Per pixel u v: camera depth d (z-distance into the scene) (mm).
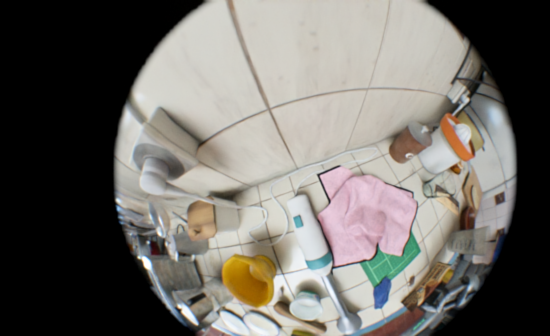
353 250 207
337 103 143
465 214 162
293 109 129
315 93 118
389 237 201
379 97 152
